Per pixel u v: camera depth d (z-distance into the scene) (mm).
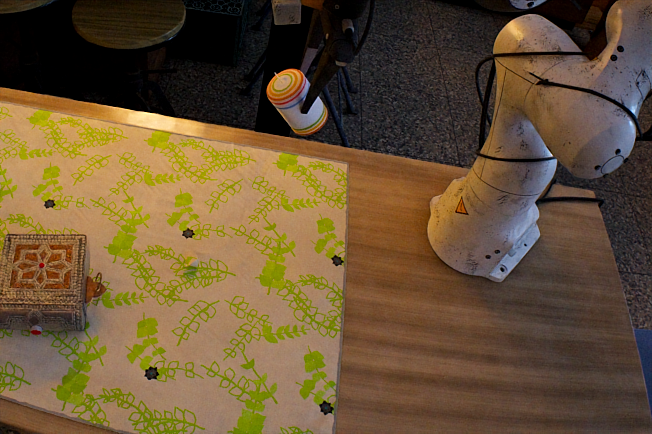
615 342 694
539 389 655
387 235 857
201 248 838
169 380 686
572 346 698
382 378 685
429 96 2252
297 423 644
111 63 2093
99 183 925
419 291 782
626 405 618
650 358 937
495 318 742
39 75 1729
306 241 849
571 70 565
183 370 697
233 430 638
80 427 636
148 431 636
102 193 910
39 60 1688
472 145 2046
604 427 600
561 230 857
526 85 615
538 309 748
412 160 976
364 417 647
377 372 692
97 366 697
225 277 802
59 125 1022
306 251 835
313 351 716
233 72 2328
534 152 664
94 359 704
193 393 674
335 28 521
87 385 677
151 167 954
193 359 708
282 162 968
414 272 806
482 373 681
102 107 1061
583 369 669
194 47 2448
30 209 882
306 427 639
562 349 696
